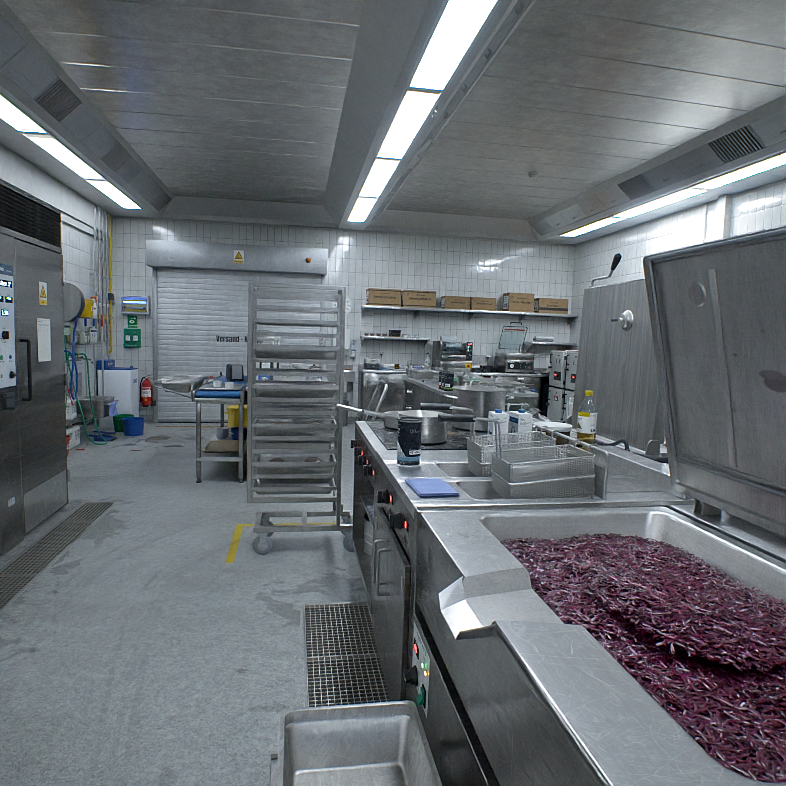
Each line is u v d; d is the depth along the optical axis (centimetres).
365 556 312.1
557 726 74.0
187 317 842.1
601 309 297.4
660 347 167.2
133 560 339.1
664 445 298.1
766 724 83.6
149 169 663.5
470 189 717.9
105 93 449.9
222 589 305.7
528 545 156.6
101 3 322.1
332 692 220.6
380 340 898.7
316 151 587.5
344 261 876.7
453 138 535.5
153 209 779.3
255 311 371.5
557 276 936.2
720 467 153.1
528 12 321.5
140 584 307.2
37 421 381.3
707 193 590.1
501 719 94.1
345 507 461.8
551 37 347.8
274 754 135.4
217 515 429.7
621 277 798.1
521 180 668.8
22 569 320.0
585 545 157.4
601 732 70.8
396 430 301.4
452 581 125.2
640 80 399.2
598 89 418.5
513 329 895.1
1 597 286.1
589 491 188.0
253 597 297.9
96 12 331.7
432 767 115.2
